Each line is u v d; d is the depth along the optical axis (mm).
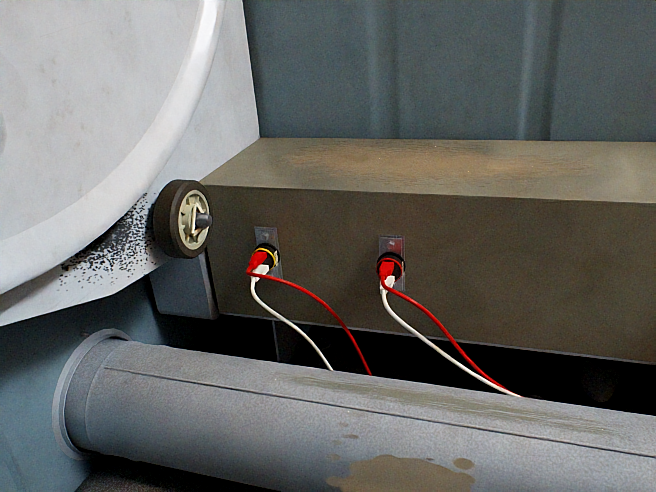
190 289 559
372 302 509
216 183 506
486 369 601
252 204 500
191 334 671
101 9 368
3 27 300
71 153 352
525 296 461
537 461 368
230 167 545
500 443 379
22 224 320
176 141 438
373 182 478
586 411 394
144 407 454
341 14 564
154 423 450
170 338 629
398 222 465
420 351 637
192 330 673
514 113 557
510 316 473
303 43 589
